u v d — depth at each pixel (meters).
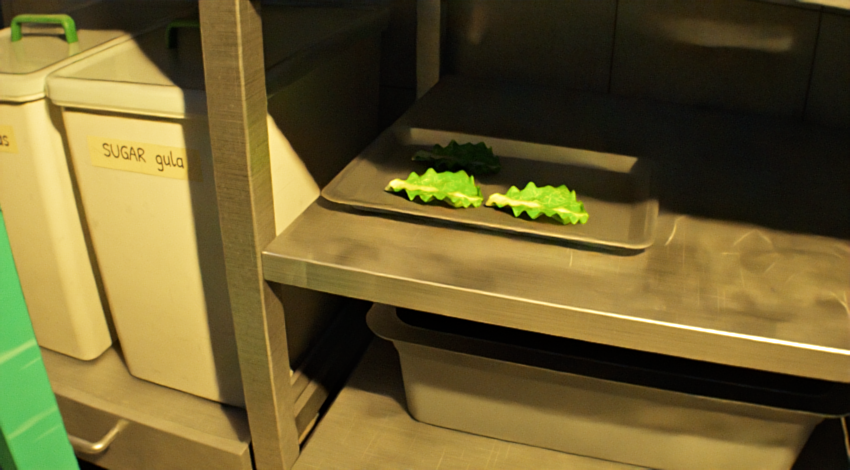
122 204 0.804
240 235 0.667
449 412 0.851
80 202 0.894
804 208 0.765
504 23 1.134
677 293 0.617
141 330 0.894
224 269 0.799
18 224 0.883
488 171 0.810
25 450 0.347
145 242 0.820
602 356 0.987
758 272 0.647
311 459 0.821
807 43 0.999
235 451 0.780
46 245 0.882
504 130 0.950
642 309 0.596
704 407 0.730
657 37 1.070
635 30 1.076
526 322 0.618
